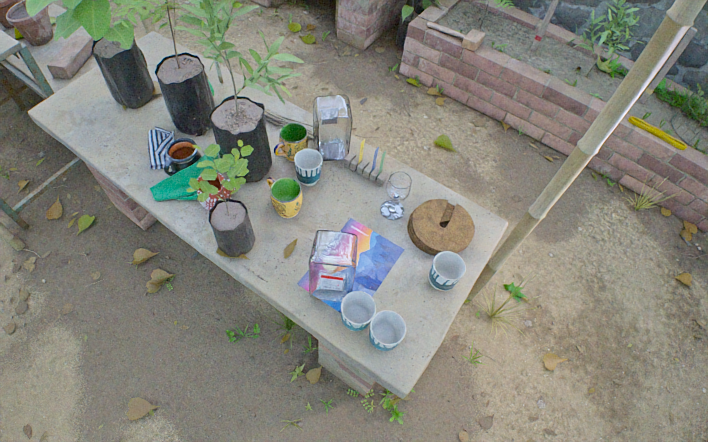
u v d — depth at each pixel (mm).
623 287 1782
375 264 1101
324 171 1266
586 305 1729
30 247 1753
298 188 1140
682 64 2041
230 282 1717
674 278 1821
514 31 2293
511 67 2050
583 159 948
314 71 2479
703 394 1522
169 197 1170
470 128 2277
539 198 1128
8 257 1719
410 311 1034
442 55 2227
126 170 1234
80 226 1806
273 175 1249
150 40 1593
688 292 1783
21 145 2071
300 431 1423
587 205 2026
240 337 1594
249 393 1485
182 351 1554
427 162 2127
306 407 1457
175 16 2754
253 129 1052
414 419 1461
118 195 1624
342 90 2396
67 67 1659
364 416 1459
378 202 1213
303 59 2538
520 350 1615
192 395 1469
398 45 2600
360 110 2312
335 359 1333
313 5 2882
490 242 1156
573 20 2257
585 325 1680
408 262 1109
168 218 1149
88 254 1751
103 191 1934
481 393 1519
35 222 1824
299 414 1455
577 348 1625
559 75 2092
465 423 1458
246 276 1065
